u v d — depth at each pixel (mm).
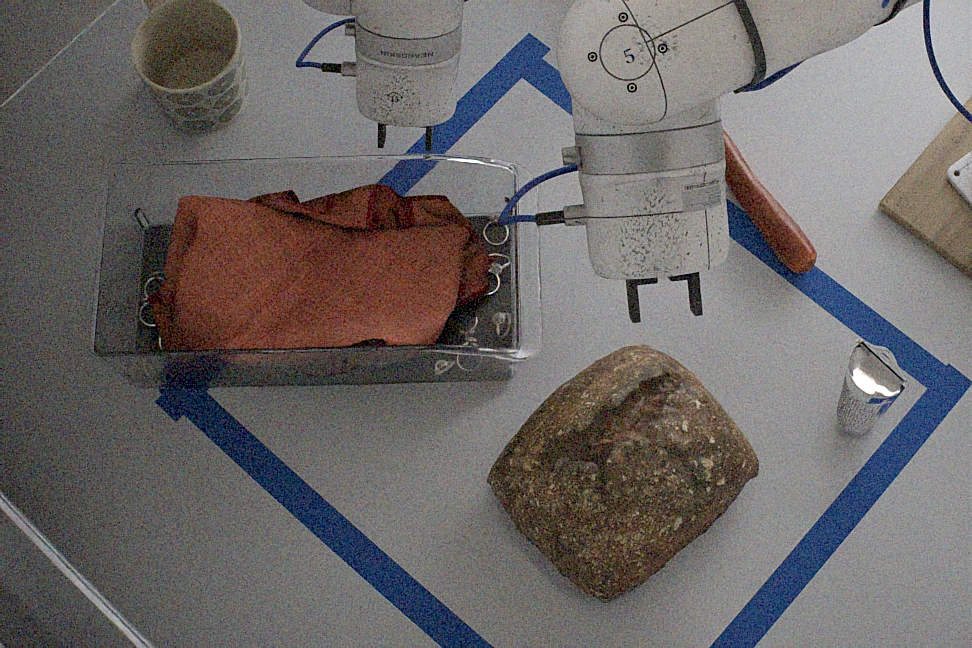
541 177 897
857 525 1190
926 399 1232
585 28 778
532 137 1311
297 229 1208
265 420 1204
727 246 868
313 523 1174
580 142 848
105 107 1307
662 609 1159
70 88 1313
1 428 1191
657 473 1115
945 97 1341
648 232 845
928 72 1350
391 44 1150
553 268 1265
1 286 1239
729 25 768
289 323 1199
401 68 1158
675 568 1172
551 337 1241
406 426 1208
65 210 1268
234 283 1175
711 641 1151
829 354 1244
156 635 1134
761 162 1310
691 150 833
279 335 1188
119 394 1207
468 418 1212
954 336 1254
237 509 1175
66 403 1202
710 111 842
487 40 1346
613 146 831
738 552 1178
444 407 1215
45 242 1256
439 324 1190
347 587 1156
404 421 1209
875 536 1187
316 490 1184
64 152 1289
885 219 1293
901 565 1179
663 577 1169
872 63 1352
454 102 1206
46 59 1318
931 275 1275
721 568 1173
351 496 1184
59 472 1180
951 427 1224
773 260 1275
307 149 1298
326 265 1228
